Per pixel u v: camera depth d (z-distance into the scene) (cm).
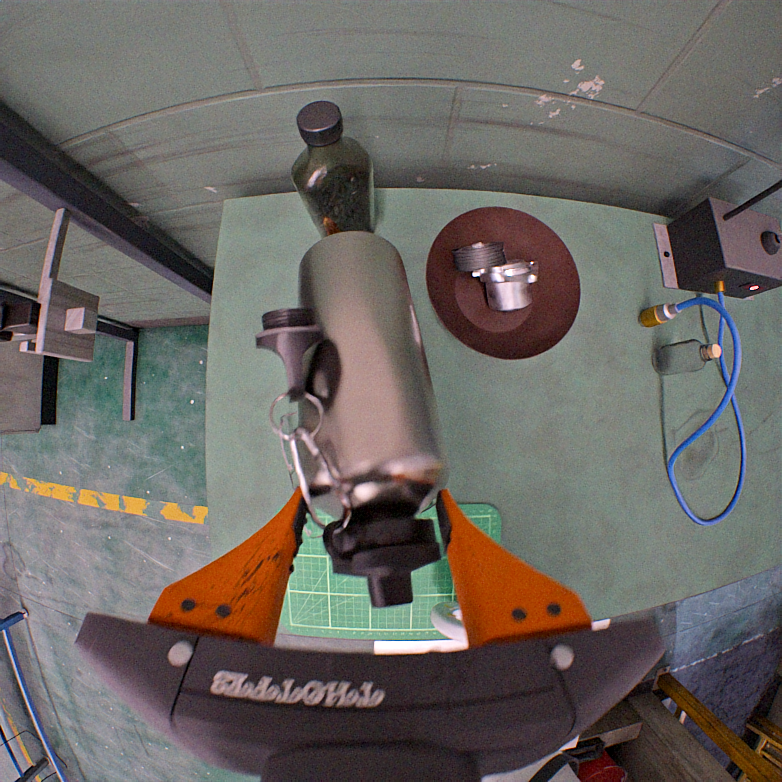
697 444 40.0
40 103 22.3
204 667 6.2
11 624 108.9
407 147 39.1
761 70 16.7
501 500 40.3
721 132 26.3
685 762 68.4
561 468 40.3
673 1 14.5
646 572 38.9
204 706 5.3
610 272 42.0
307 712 5.6
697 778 59.6
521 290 36.3
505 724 5.3
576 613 8.6
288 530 12.4
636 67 22.2
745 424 39.9
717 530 38.9
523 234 39.6
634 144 32.9
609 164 37.7
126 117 28.5
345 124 34.9
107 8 15.6
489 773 6.0
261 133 35.3
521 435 40.8
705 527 39.0
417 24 21.8
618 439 40.4
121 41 19.2
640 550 39.2
